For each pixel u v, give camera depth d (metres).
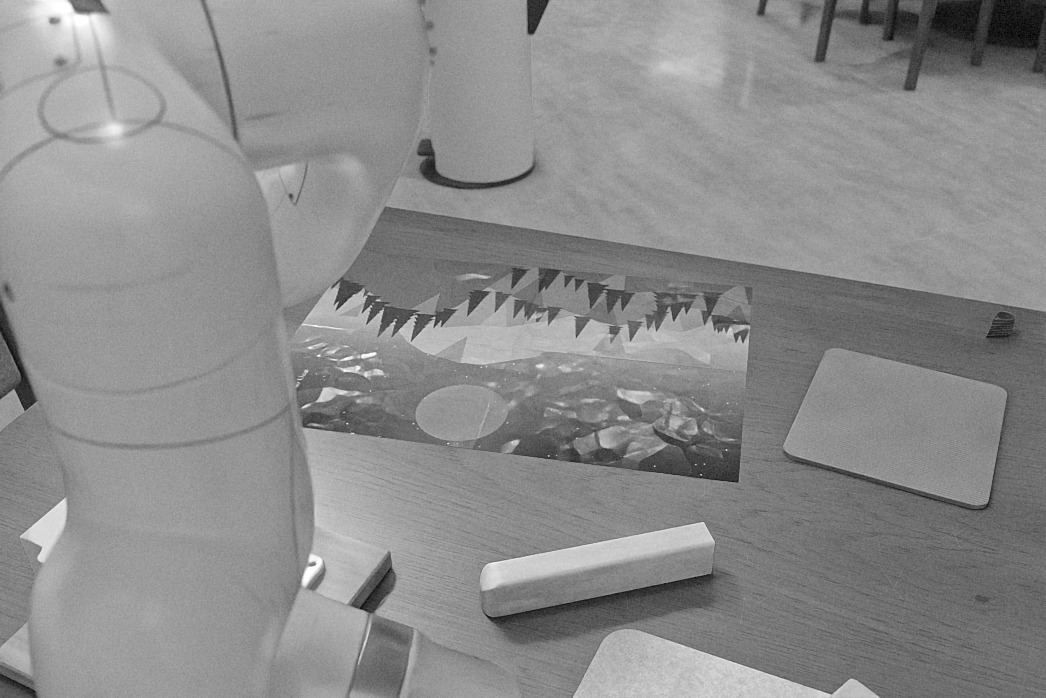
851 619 0.658
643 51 4.005
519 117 2.913
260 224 0.286
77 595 0.298
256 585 0.322
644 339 0.938
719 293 1.003
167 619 0.298
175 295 0.266
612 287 1.017
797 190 2.921
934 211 2.796
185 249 0.261
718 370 0.894
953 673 0.619
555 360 0.913
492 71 2.790
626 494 0.764
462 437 0.824
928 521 0.731
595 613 0.669
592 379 0.887
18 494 0.777
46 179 0.252
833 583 0.685
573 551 0.675
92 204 0.251
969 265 2.542
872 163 3.071
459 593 0.686
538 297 1.004
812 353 0.914
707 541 0.679
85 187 0.251
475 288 1.021
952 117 3.377
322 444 0.821
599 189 2.951
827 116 3.397
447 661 0.443
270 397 0.313
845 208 2.820
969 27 4.105
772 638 0.647
